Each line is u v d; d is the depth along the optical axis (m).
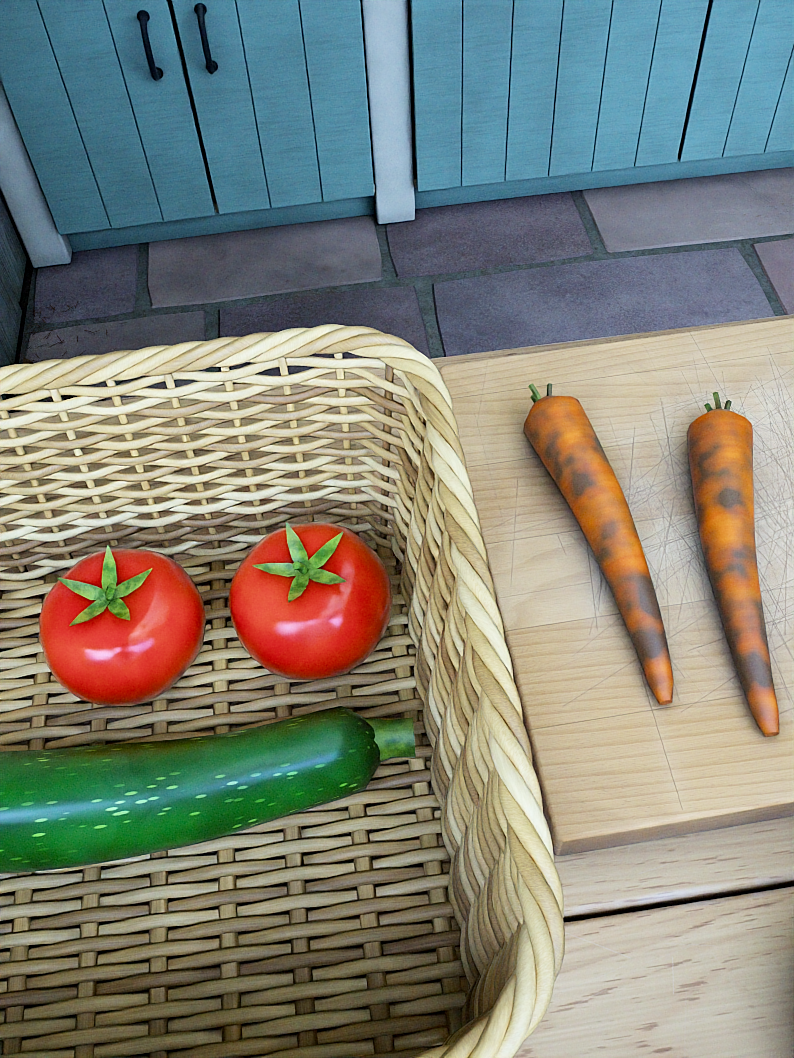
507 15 1.667
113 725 0.405
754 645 0.379
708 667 0.390
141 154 1.795
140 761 0.349
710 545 0.406
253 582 0.383
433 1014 0.334
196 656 0.398
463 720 0.325
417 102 1.779
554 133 1.866
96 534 0.434
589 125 1.861
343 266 1.943
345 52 1.689
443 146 1.859
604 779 0.365
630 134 1.888
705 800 0.358
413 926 0.351
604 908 0.358
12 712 0.408
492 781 0.285
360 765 0.358
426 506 0.377
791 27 1.746
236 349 0.371
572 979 0.342
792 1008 0.333
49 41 1.607
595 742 0.374
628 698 0.384
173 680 0.388
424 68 1.727
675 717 0.378
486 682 0.282
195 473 0.416
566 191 2.051
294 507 0.438
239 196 1.895
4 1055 0.330
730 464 0.418
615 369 0.490
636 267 1.898
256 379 0.385
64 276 1.970
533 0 1.652
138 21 1.599
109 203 1.869
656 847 0.368
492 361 0.498
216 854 0.372
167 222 1.987
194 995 0.340
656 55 1.760
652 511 0.437
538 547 0.429
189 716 0.404
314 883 0.362
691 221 1.975
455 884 0.347
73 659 0.371
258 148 1.817
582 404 0.477
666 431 0.464
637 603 0.392
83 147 1.768
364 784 0.361
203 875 0.364
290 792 0.352
